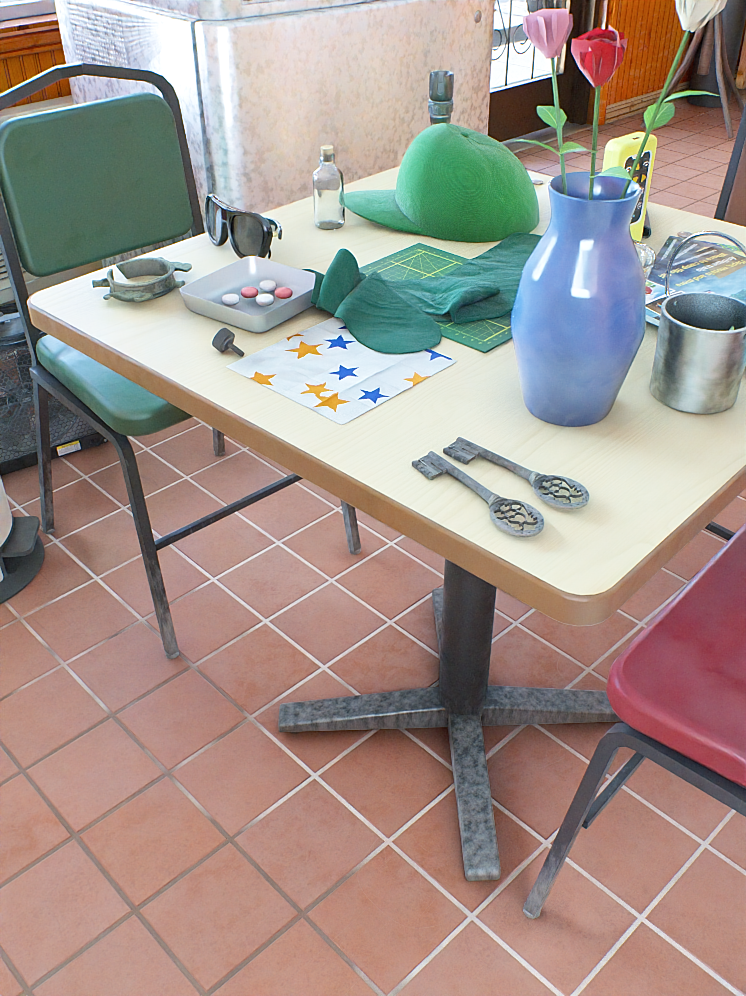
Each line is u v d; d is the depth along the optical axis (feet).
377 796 4.611
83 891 4.212
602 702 4.915
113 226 5.321
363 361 3.072
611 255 2.450
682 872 4.266
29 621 5.619
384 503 2.486
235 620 5.613
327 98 6.019
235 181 5.989
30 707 5.081
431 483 2.526
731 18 14.148
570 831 3.642
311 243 3.905
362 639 5.483
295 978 3.891
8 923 4.089
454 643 4.504
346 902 4.163
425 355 3.100
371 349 3.130
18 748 4.859
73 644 5.462
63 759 4.802
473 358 3.088
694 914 4.097
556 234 2.485
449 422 2.772
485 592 4.301
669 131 13.845
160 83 5.287
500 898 4.171
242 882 4.245
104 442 7.140
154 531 6.312
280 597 5.772
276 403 2.868
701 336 2.645
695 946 3.980
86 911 4.135
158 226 5.504
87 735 4.926
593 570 2.236
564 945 3.993
